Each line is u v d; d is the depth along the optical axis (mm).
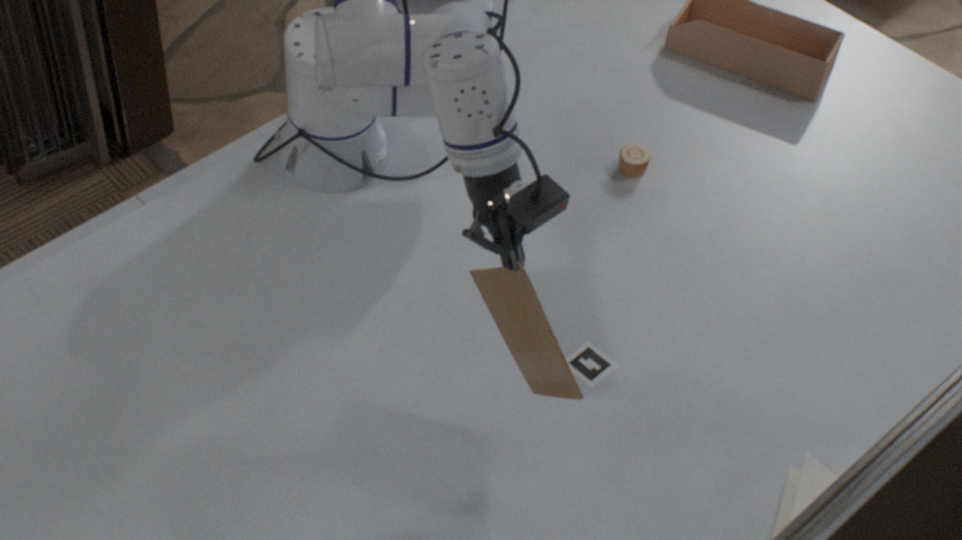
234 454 2009
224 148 2458
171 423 2043
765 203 2399
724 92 2601
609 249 2312
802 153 2491
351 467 1999
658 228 2349
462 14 1822
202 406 2066
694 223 2360
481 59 1672
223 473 1986
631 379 2125
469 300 2224
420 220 2345
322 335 2165
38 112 3361
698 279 2272
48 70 3399
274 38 3801
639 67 2645
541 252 2302
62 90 3409
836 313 2232
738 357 2162
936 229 2370
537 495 1977
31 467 1986
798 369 2150
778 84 2604
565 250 2307
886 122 2556
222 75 3686
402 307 2210
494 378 2117
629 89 2599
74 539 1909
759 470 2020
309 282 2241
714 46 2621
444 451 2023
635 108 2562
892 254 2326
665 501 1978
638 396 2103
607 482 1996
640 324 2201
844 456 2042
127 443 2018
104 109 3444
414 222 2341
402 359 2137
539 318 1874
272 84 3671
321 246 2296
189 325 2172
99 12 3146
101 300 2203
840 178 2449
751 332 2198
